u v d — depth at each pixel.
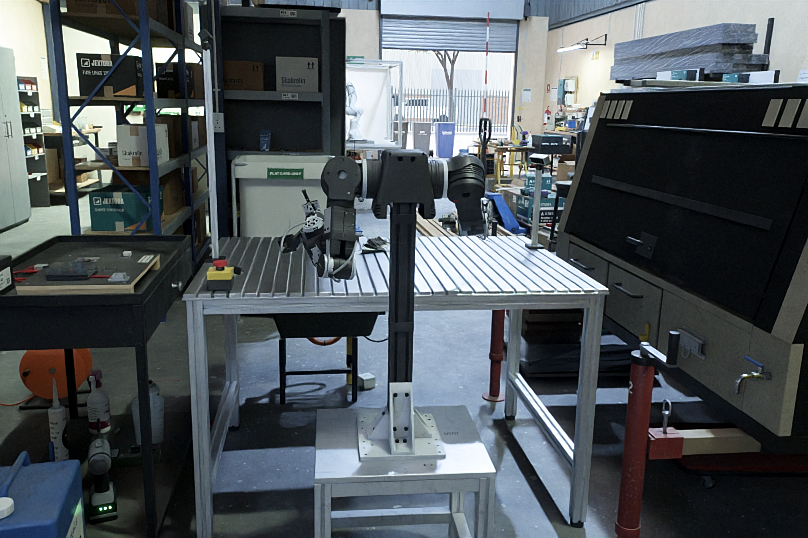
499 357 3.376
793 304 1.839
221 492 2.572
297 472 2.718
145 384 1.976
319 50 5.508
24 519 1.646
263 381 3.588
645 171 2.738
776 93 2.099
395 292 1.847
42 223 7.870
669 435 1.970
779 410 1.867
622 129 3.012
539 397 3.465
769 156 2.059
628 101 3.008
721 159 2.280
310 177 4.388
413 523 2.212
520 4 15.815
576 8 14.703
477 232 1.993
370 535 2.335
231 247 2.708
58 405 2.415
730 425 2.981
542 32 16.364
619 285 2.768
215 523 2.386
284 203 4.442
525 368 3.729
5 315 1.891
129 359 3.856
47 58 10.242
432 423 2.029
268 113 5.560
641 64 10.450
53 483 1.797
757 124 2.150
